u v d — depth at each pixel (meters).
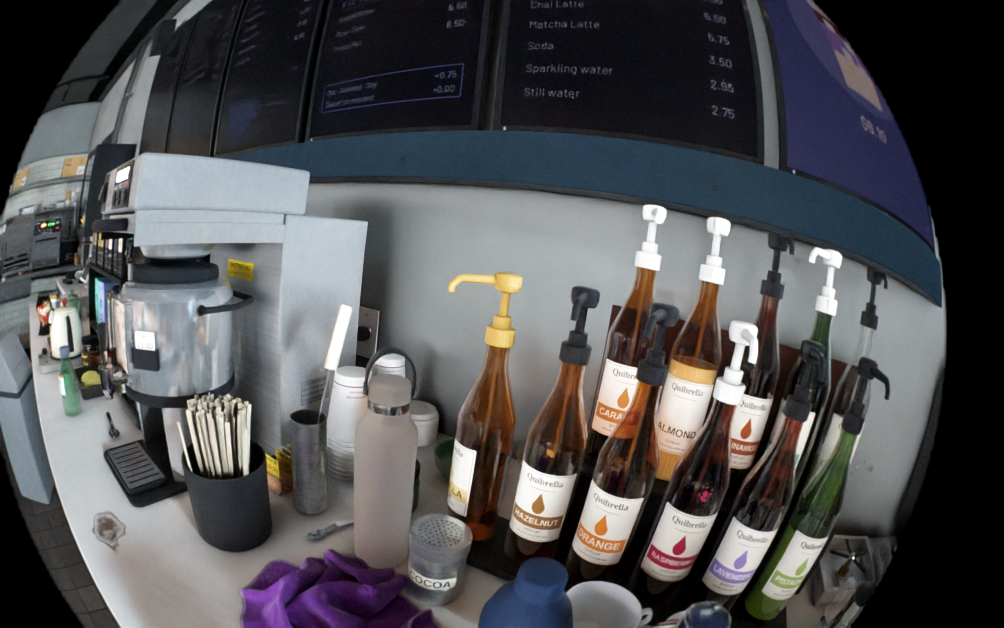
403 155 0.769
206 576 0.393
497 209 0.803
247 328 0.691
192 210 0.460
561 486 0.486
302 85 0.884
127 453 0.547
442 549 0.429
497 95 0.673
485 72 0.684
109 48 1.540
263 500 0.485
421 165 0.753
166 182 0.411
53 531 0.934
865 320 0.381
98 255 0.837
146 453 0.570
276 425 0.686
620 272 0.711
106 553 0.336
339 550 0.516
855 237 0.415
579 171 0.623
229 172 0.494
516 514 0.519
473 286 0.849
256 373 0.694
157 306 0.481
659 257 0.531
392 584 0.430
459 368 0.888
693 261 0.647
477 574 0.512
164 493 0.507
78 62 1.277
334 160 0.853
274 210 0.583
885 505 0.441
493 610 0.298
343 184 0.976
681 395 0.510
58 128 2.210
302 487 0.566
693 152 0.533
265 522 0.491
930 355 0.366
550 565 0.304
